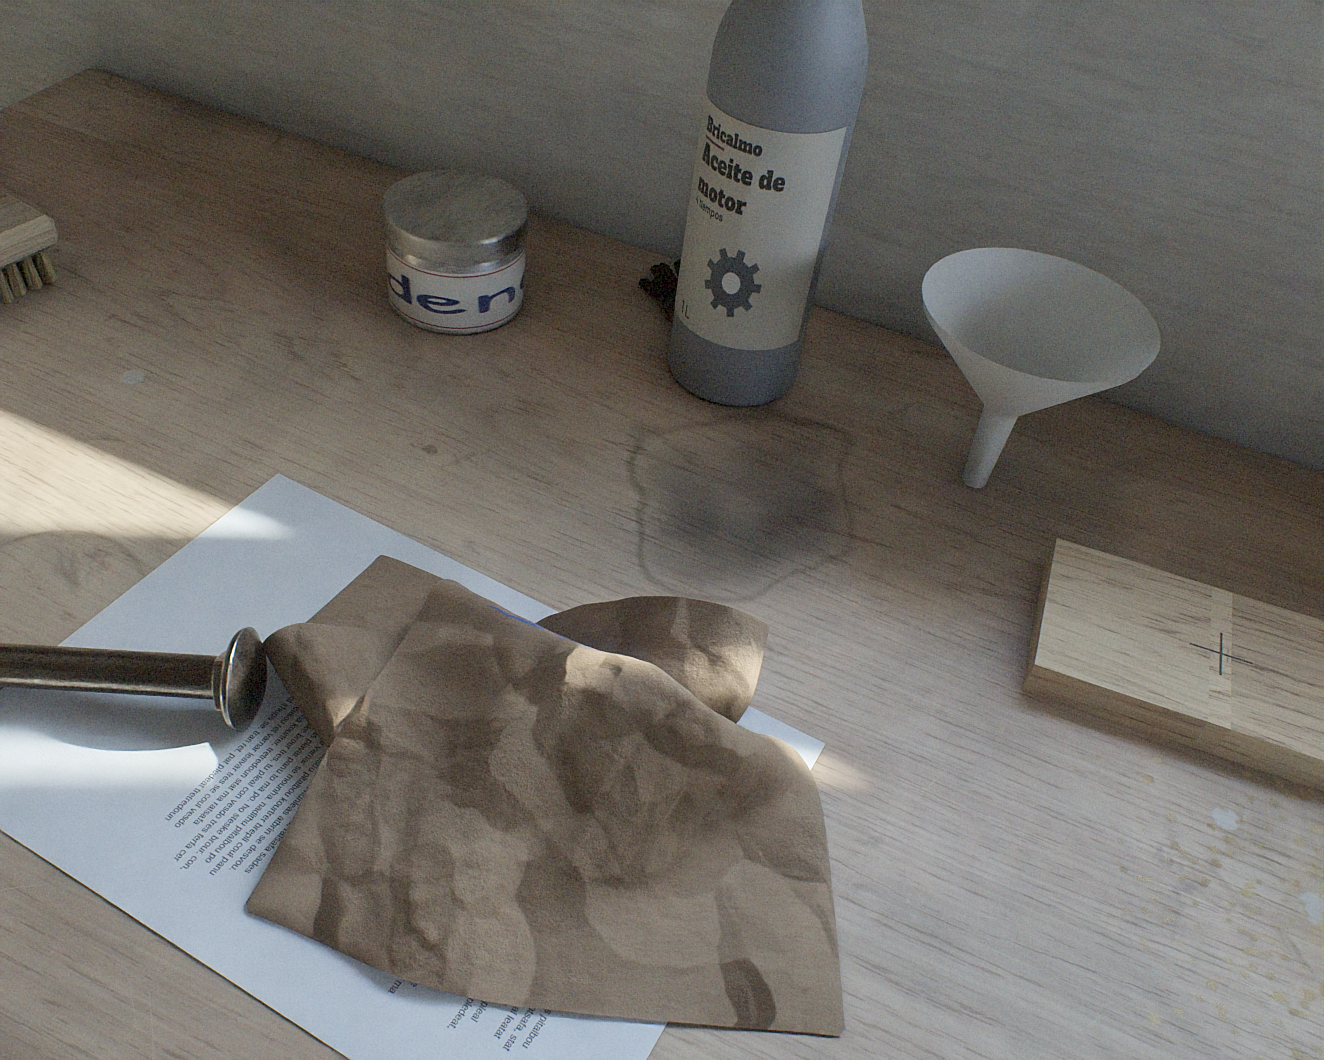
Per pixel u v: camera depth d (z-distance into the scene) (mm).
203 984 418
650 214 781
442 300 686
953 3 628
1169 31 595
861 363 725
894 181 700
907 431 682
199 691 479
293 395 650
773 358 659
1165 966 460
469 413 654
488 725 450
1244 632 568
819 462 655
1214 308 668
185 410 632
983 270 624
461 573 568
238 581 550
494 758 441
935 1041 430
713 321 644
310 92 834
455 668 477
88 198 769
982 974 450
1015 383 554
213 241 748
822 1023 428
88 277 708
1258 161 614
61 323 674
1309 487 683
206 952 425
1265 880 492
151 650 517
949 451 673
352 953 427
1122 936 467
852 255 739
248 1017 411
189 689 479
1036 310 626
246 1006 414
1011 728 536
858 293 753
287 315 701
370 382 665
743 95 562
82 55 900
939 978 447
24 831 451
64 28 891
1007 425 620
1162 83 610
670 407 676
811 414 684
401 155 834
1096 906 475
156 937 428
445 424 645
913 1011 437
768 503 626
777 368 666
